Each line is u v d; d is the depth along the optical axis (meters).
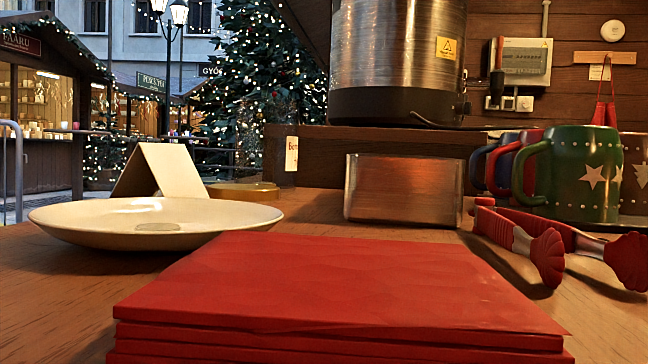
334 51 0.888
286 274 0.162
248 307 0.130
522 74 2.415
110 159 8.994
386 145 0.736
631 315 0.199
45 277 0.216
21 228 0.326
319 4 3.811
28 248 0.269
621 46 2.415
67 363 0.135
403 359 0.121
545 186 0.450
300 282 0.154
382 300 0.140
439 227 0.407
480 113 2.519
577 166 0.428
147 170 0.477
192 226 0.328
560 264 0.220
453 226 0.404
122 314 0.127
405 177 0.403
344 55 0.855
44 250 0.266
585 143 0.426
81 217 0.311
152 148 0.448
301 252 0.198
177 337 0.124
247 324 0.124
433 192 0.401
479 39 2.501
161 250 0.242
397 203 0.405
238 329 0.125
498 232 0.312
